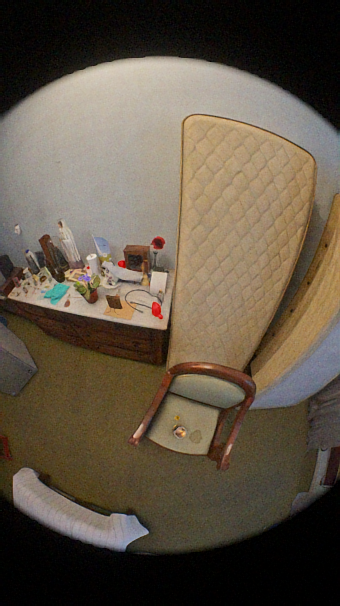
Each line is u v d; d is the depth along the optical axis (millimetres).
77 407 1124
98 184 698
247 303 797
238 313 845
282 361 683
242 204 499
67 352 1498
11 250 1186
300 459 530
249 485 533
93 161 569
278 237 545
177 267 755
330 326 393
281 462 612
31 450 662
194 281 769
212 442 718
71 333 1265
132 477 717
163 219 863
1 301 1396
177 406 873
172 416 827
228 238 613
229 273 717
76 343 1476
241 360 1068
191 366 618
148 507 472
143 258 993
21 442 677
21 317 1773
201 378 622
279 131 225
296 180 328
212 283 761
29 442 721
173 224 880
